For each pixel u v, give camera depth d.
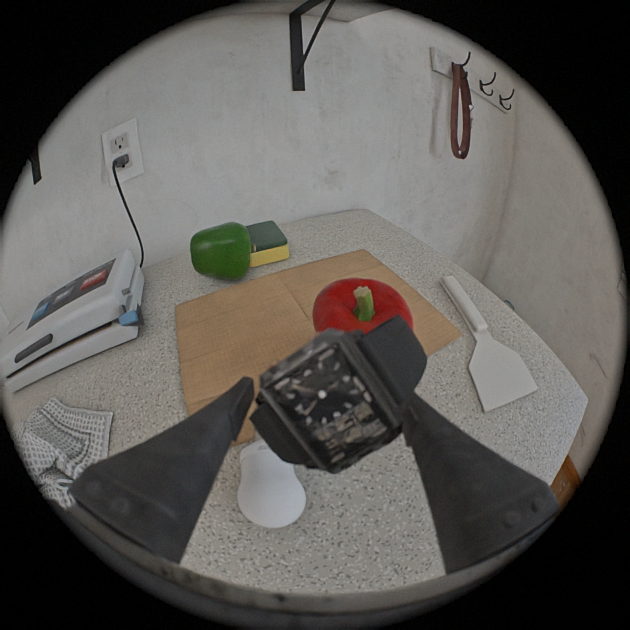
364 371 0.076
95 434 0.170
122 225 0.352
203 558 0.106
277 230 0.393
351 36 0.249
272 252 0.369
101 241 0.344
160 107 0.250
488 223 0.847
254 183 0.428
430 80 0.363
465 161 0.585
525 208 0.729
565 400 0.165
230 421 0.076
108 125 0.217
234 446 0.184
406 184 0.568
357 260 0.370
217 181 0.395
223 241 0.293
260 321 0.285
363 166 0.492
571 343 0.648
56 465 0.116
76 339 0.225
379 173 0.519
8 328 0.190
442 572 0.084
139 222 0.368
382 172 0.520
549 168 0.499
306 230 0.461
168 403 0.212
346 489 0.156
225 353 0.252
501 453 0.152
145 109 0.237
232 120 0.328
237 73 0.263
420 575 0.088
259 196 0.450
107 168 0.267
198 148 0.337
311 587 0.093
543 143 0.454
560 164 0.428
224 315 0.294
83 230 0.309
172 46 0.162
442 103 0.422
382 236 0.438
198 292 0.337
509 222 0.849
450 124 0.442
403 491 0.149
